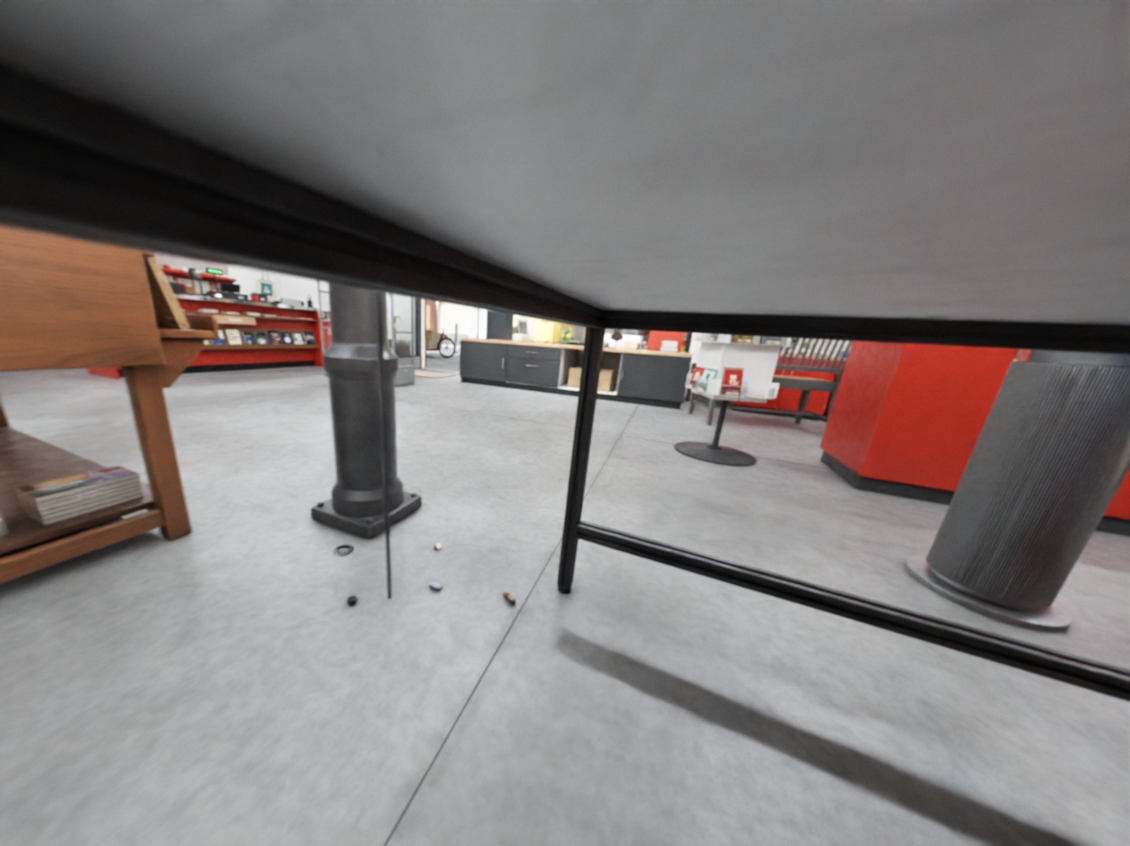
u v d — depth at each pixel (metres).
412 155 0.132
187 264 5.619
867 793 0.580
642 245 0.236
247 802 0.524
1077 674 0.591
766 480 1.940
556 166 0.134
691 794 0.565
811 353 2.946
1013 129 0.097
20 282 0.747
